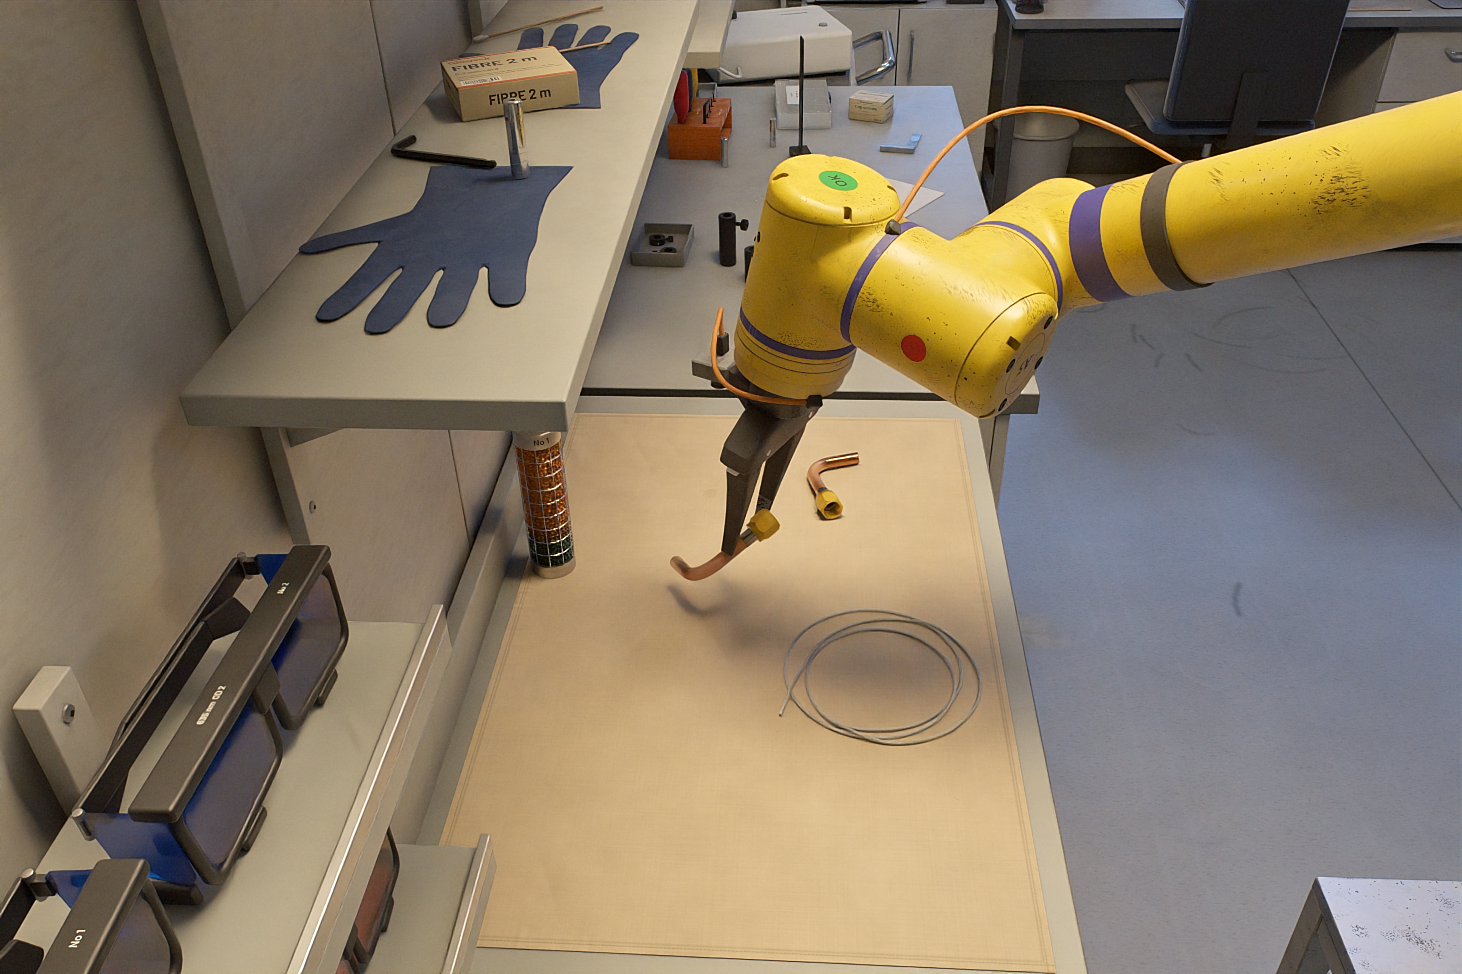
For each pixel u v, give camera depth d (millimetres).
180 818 435
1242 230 806
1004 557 1208
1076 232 890
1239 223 805
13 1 483
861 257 865
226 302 648
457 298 651
